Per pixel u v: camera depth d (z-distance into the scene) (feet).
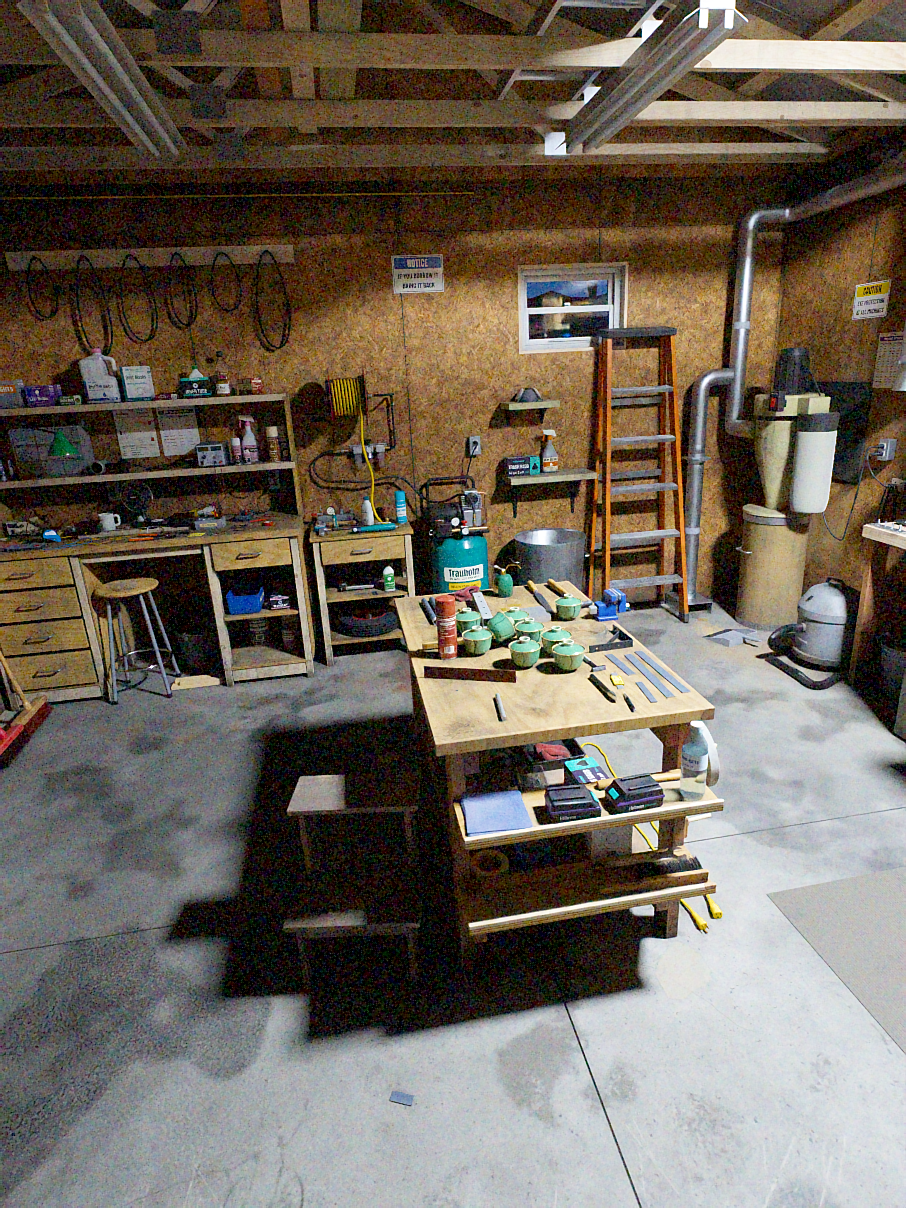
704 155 12.442
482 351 13.823
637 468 15.144
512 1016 6.147
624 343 14.246
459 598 9.019
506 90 9.564
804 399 12.675
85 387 12.254
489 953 6.822
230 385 12.958
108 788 9.978
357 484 14.227
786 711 11.116
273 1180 4.986
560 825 5.501
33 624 12.070
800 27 10.298
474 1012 6.205
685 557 14.740
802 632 12.516
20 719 11.400
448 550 13.508
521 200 13.085
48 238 12.008
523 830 5.465
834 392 13.210
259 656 13.432
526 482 14.010
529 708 6.100
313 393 13.532
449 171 12.729
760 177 13.684
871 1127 5.122
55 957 7.051
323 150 11.427
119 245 12.218
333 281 12.974
